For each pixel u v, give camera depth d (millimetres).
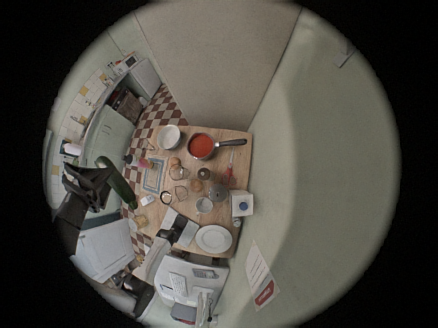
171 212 433
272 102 275
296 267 66
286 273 74
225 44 147
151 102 1457
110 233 596
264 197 276
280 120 227
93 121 432
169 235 289
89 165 496
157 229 419
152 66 994
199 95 414
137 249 958
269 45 120
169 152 495
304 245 79
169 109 1397
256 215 302
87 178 62
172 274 338
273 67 198
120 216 1066
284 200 173
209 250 389
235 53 179
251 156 517
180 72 264
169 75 271
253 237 268
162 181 464
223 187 346
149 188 457
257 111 469
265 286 90
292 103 162
